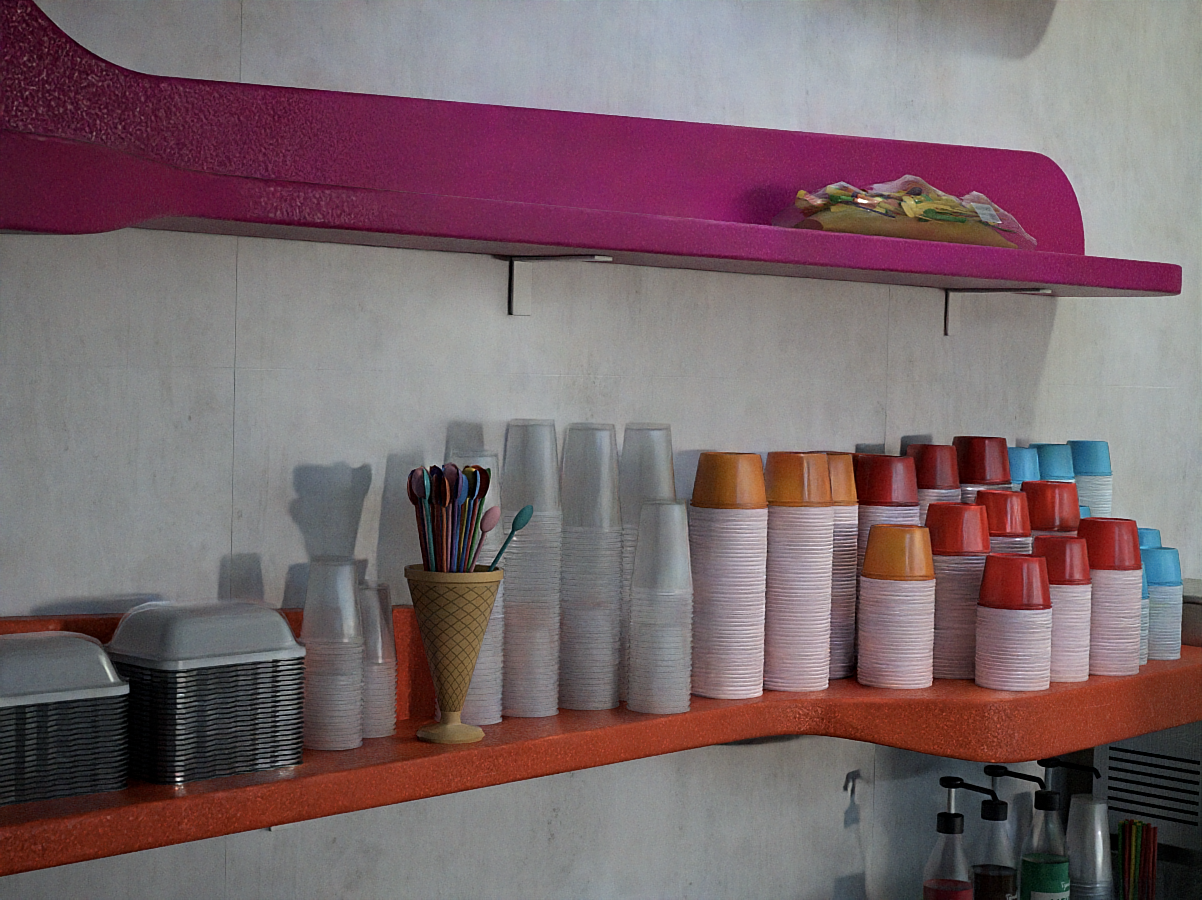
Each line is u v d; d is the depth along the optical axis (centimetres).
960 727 265.8
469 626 225.9
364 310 239.5
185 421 223.0
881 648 273.6
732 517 260.4
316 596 236.5
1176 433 370.5
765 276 289.2
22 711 190.8
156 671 200.8
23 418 209.3
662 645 270.8
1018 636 273.8
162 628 202.5
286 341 231.9
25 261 208.7
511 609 251.6
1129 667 290.9
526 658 253.7
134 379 218.3
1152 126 360.0
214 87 218.0
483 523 220.6
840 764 306.3
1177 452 371.1
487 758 224.4
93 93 207.9
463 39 248.2
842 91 299.4
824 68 296.3
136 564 219.5
